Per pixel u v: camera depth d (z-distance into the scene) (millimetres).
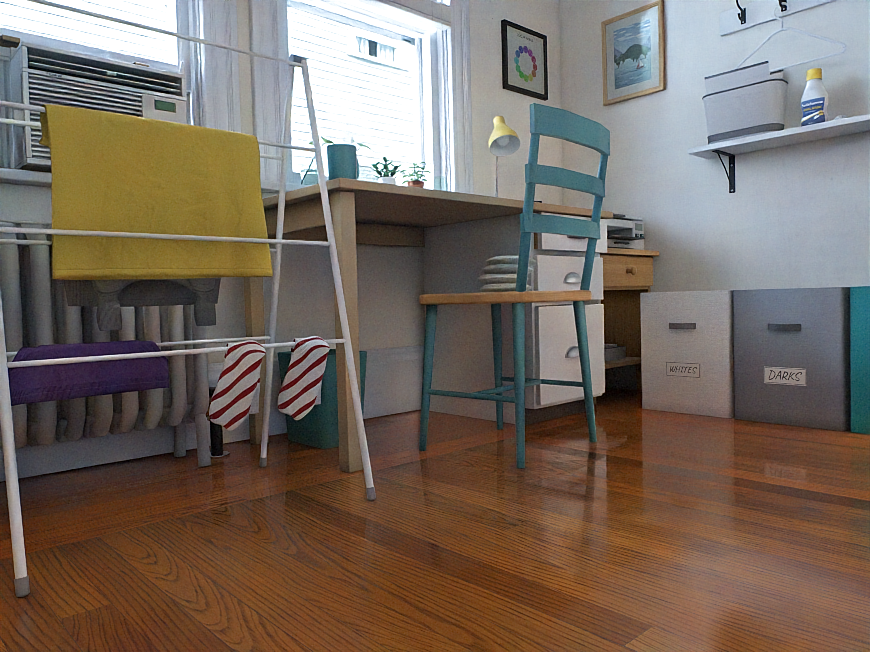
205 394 1781
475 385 2408
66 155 1169
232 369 1290
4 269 1471
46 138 1194
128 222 1238
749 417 2219
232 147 1379
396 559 1110
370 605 943
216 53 2041
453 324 2479
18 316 1489
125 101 1787
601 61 3062
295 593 992
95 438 1816
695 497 1401
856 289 1967
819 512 1283
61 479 1690
